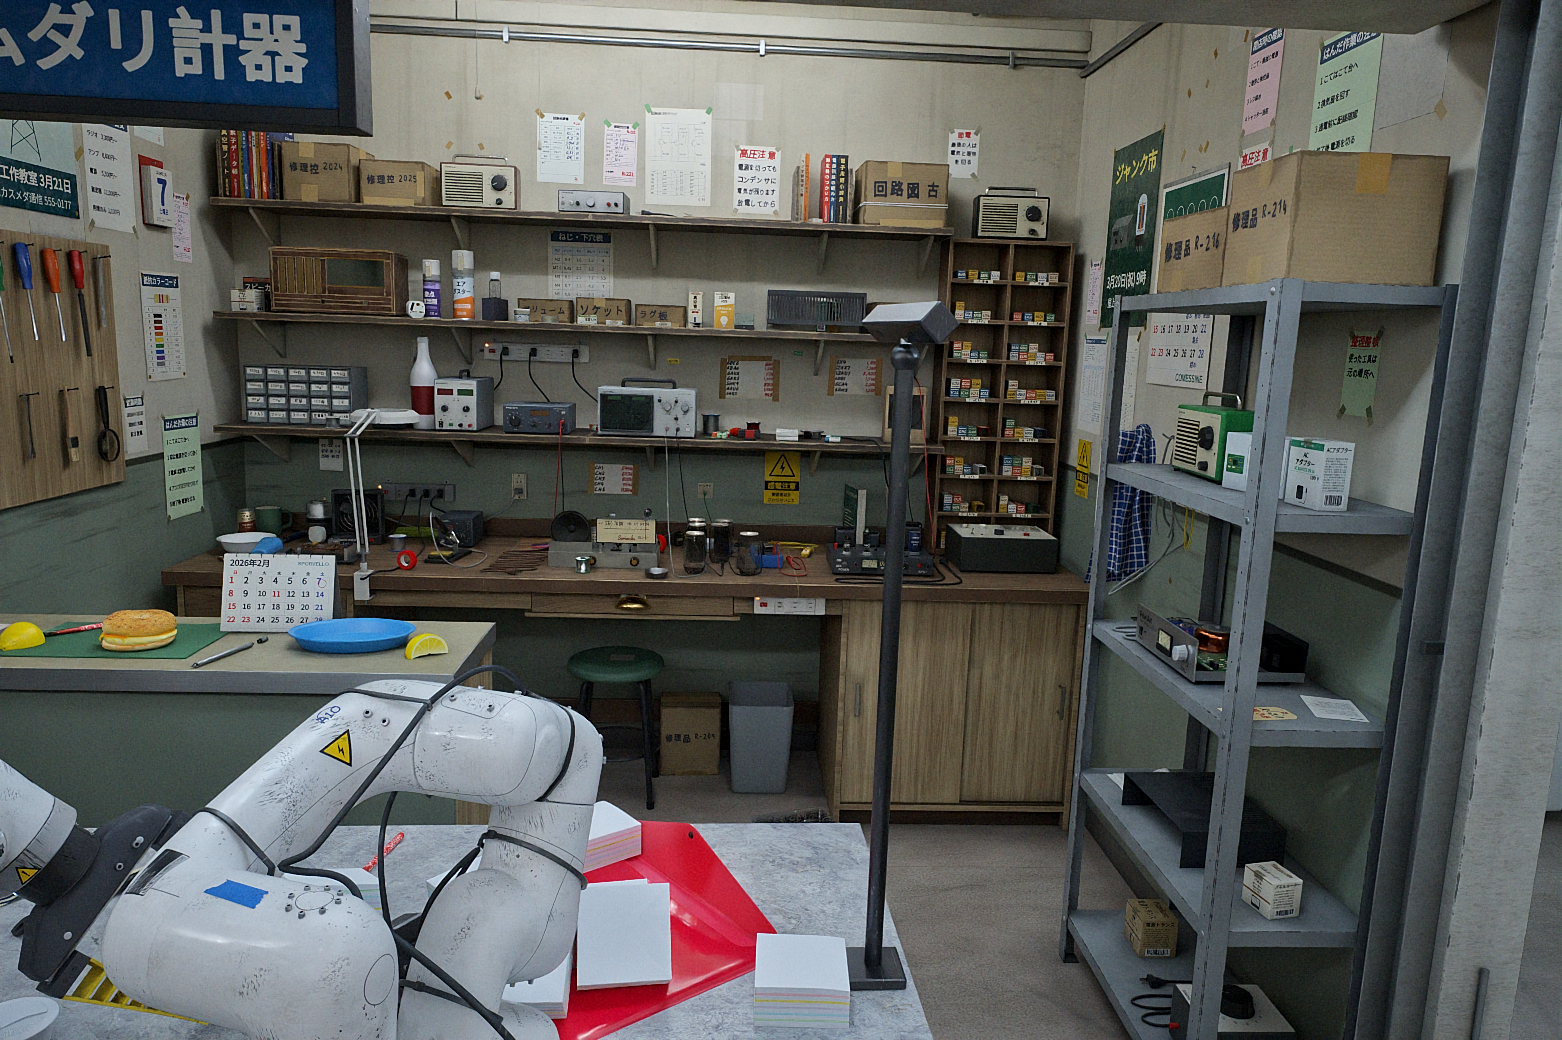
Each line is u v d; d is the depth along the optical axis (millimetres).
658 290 3477
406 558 3166
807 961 1043
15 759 1632
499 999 747
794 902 1229
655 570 3066
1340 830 1935
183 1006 577
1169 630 2060
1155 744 2754
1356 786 1890
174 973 572
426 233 3409
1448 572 1614
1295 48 2158
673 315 3400
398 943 628
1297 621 2094
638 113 3379
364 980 571
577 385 3516
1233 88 2419
